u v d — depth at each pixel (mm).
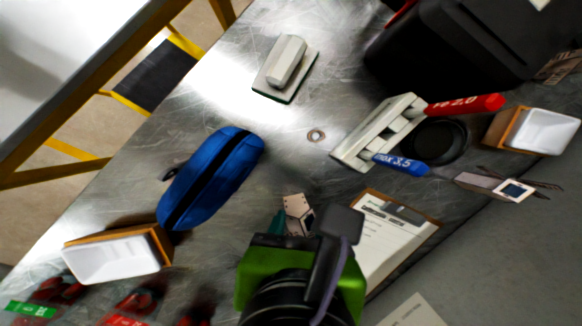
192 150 260
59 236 268
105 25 187
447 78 206
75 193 1095
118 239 232
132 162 254
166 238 275
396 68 233
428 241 360
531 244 272
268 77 204
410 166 148
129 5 185
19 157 232
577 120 272
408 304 328
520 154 334
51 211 1104
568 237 252
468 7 148
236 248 310
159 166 260
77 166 346
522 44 161
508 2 153
